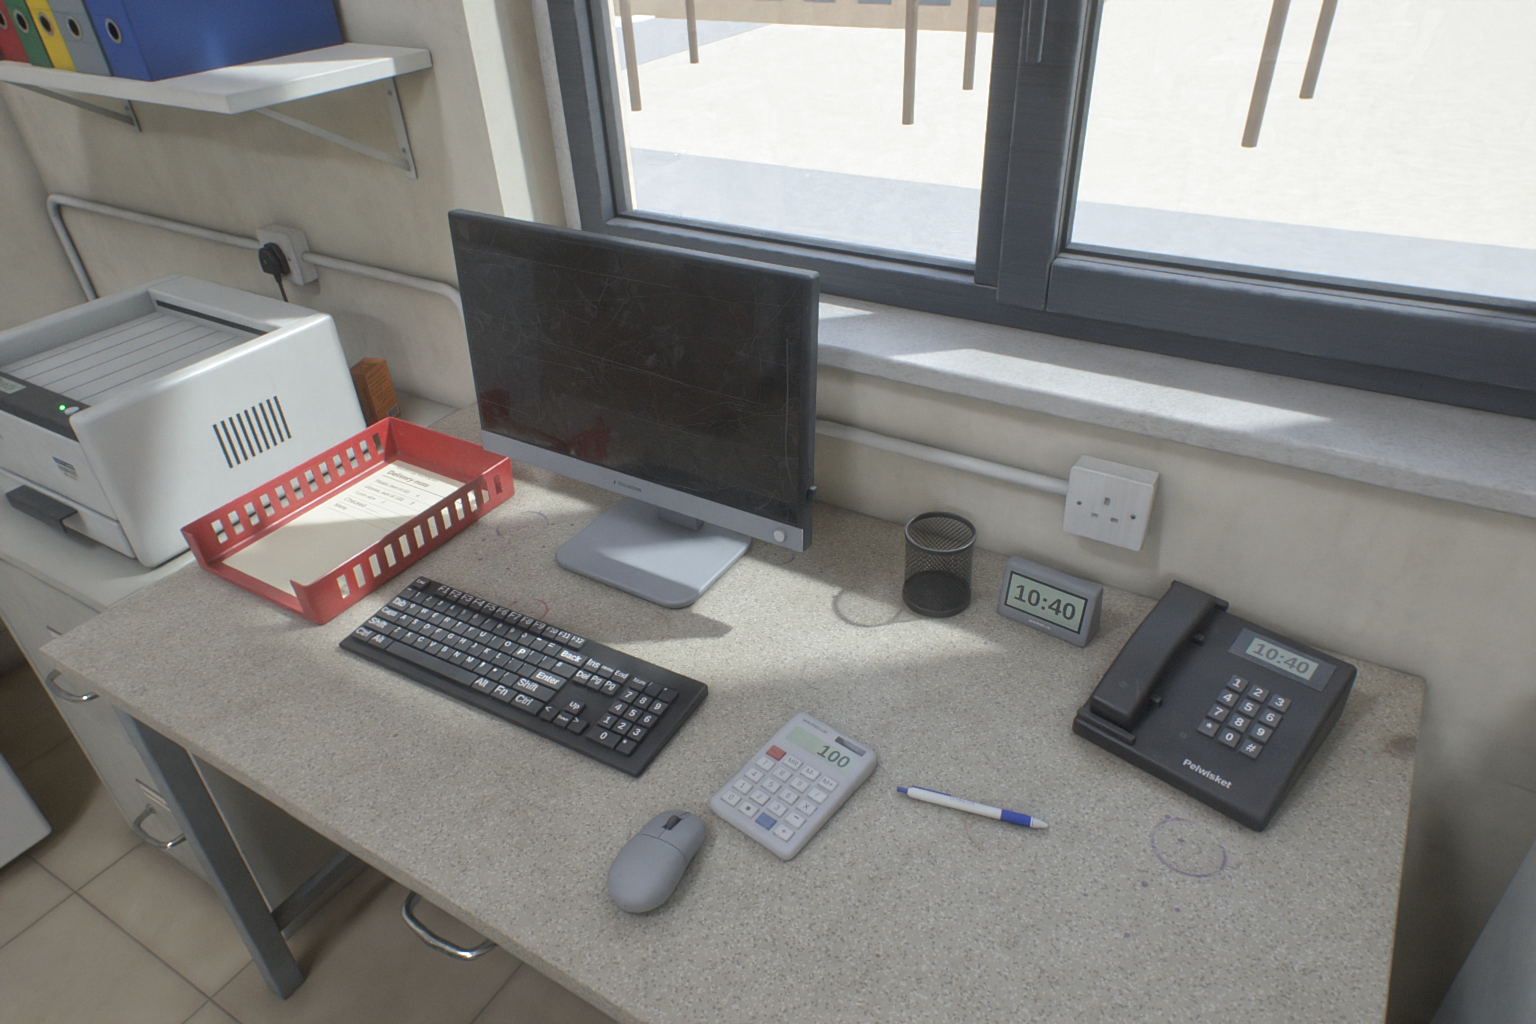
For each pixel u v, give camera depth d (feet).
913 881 2.918
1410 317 3.277
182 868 6.088
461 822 3.175
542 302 3.848
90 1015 5.353
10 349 4.917
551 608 4.045
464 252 3.962
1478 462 3.119
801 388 3.368
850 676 3.636
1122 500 3.665
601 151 4.861
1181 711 3.258
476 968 5.442
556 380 3.991
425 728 3.523
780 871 2.967
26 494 4.741
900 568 4.155
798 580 4.120
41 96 6.483
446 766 3.372
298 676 3.782
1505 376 3.222
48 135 6.682
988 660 3.673
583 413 3.988
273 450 4.876
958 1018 2.582
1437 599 3.360
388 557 4.367
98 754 5.806
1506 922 3.094
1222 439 3.386
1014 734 3.369
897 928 2.797
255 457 4.806
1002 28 3.563
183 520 4.588
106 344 5.077
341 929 5.683
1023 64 3.516
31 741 7.043
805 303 3.218
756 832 3.037
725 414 3.593
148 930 5.750
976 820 3.086
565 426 4.078
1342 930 2.741
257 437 4.786
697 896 2.910
